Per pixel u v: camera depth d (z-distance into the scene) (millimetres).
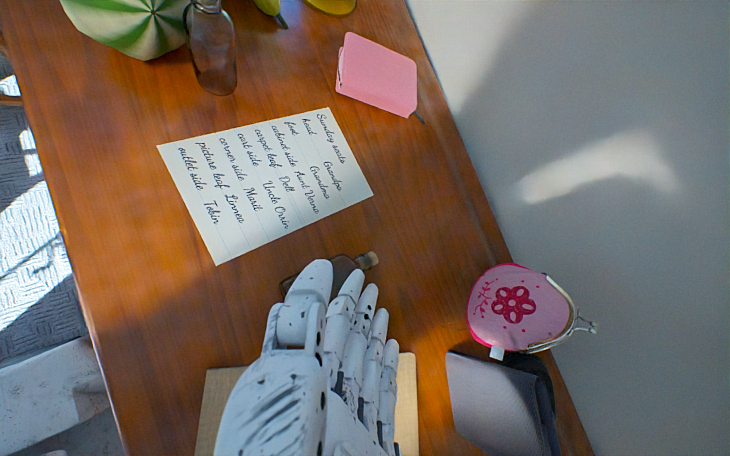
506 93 352
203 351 216
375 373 152
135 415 191
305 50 323
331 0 342
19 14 216
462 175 386
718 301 246
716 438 274
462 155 396
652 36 234
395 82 337
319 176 292
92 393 538
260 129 277
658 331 289
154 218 222
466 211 373
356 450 89
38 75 212
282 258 257
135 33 207
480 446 259
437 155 374
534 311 247
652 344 297
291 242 264
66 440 545
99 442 563
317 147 299
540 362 358
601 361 348
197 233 233
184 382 206
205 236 234
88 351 536
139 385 196
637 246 283
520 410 220
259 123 278
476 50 369
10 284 767
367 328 166
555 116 312
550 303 244
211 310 224
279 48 309
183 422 201
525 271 282
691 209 244
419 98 386
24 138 851
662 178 253
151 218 222
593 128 286
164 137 239
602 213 301
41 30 220
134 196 220
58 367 510
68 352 520
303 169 286
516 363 333
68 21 229
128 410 190
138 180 224
